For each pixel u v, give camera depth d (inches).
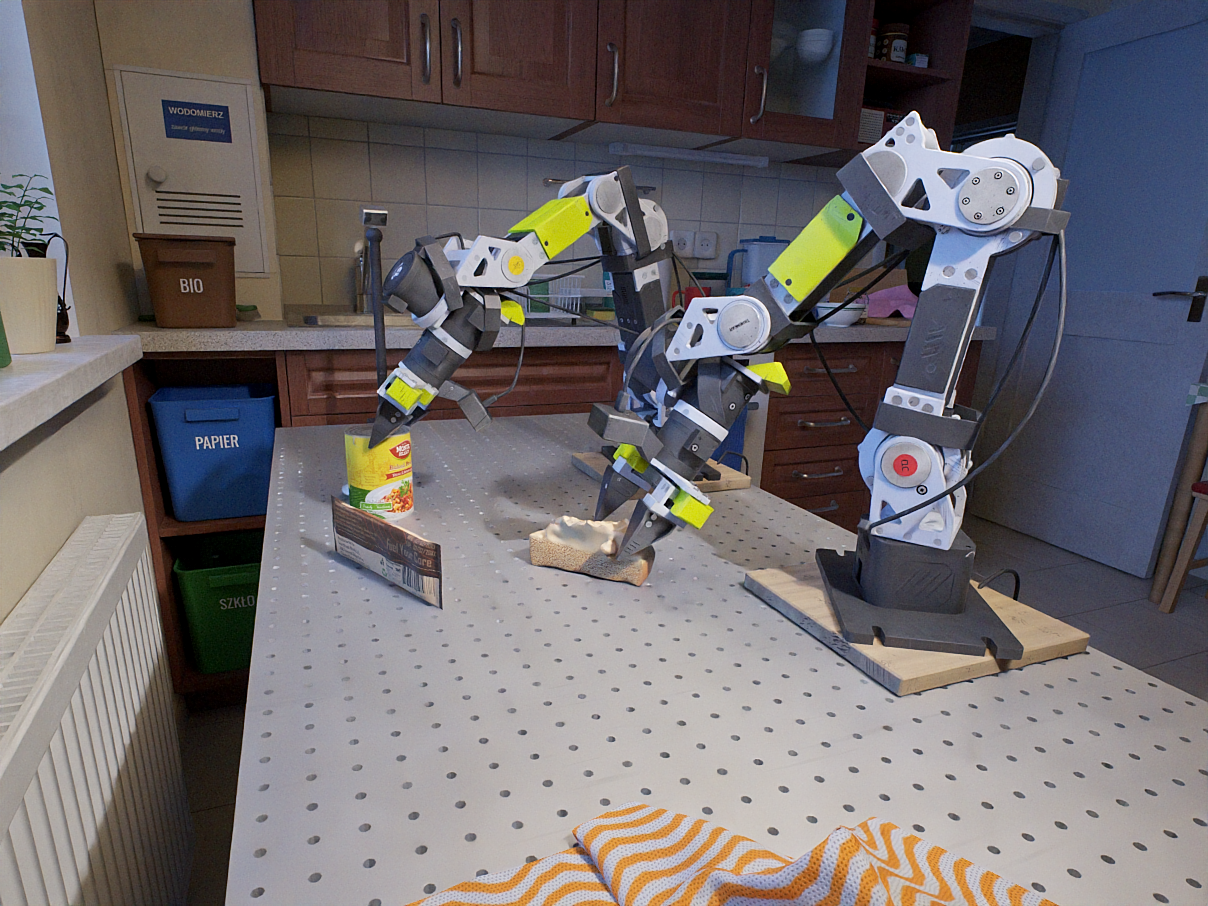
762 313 23.53
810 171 98.67
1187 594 99.34
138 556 37.52
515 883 13.51
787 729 18.46
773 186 97.16
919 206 22.83
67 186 45.55
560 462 43.72
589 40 70.86
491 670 20.82
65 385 31.05
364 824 14.96
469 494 37.03
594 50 71.29
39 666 24.71
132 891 31.00
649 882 13.32
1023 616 23.66
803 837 14.90
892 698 19.95
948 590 22.68
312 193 76.71
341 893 13.27
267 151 64.37
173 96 60.55
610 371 70.87
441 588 24.19
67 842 24.04
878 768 17.07
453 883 13.55
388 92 65.52
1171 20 95.21
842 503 87.34
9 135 41.38
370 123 76.96
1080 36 106.37
